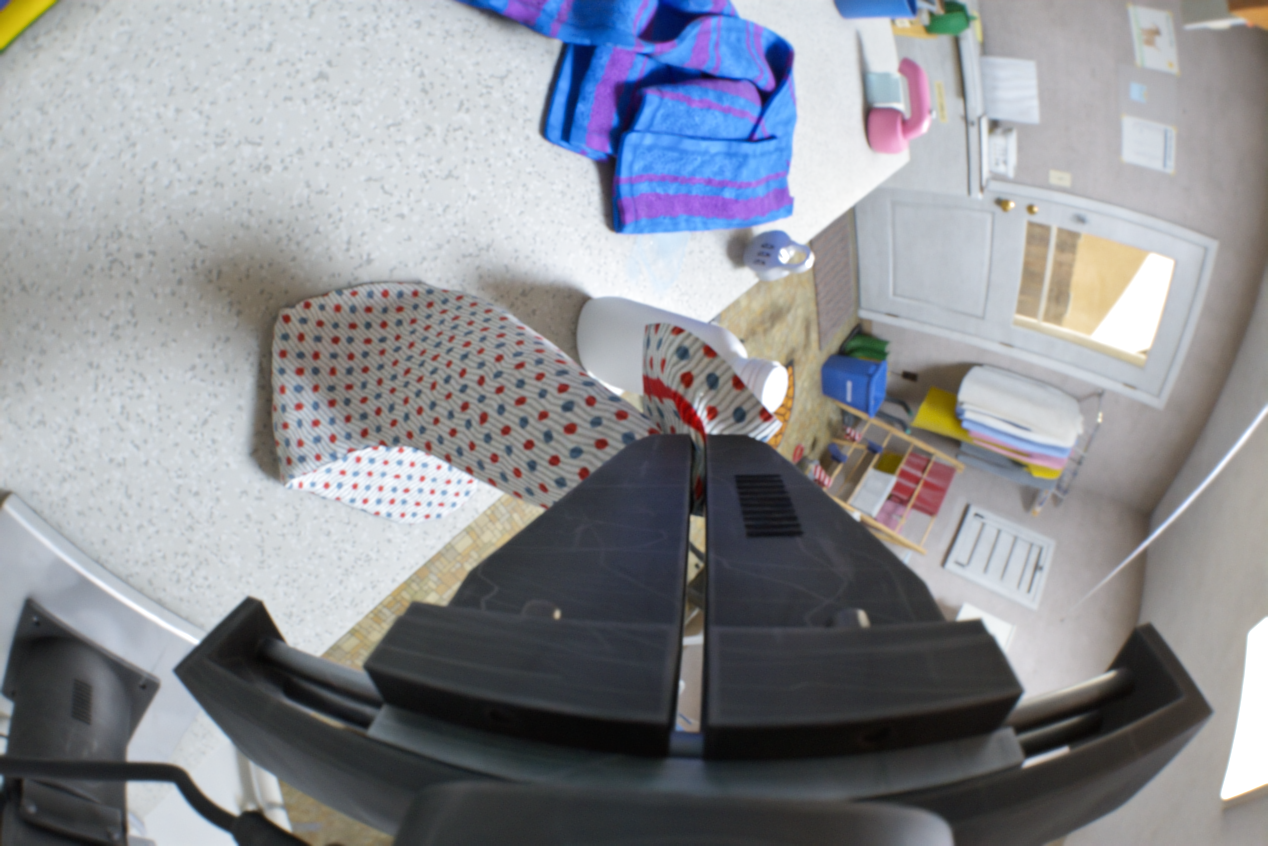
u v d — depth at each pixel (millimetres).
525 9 161
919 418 2442
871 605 54
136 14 59
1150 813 428
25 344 76
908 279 2332
